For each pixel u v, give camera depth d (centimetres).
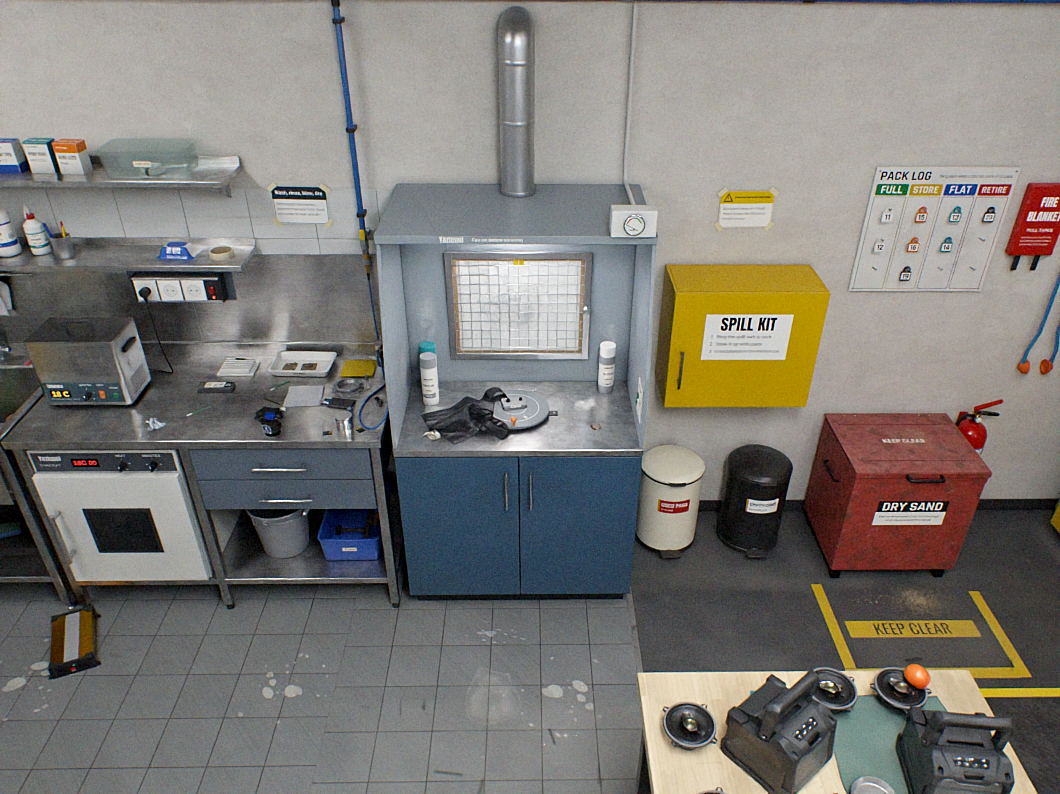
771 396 340.2
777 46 292.5
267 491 316.8
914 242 330.9
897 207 324.9
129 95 297.5
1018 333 358.8
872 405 378.3
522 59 278.2
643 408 299.4
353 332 351.3
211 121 303.0
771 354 329.1
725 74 297.4
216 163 309.9
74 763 292.2
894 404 378.2
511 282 324.7
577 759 295.2
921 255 336.3
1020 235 329.4
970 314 353.2
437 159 312.2
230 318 346.6
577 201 300.6
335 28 281.9
